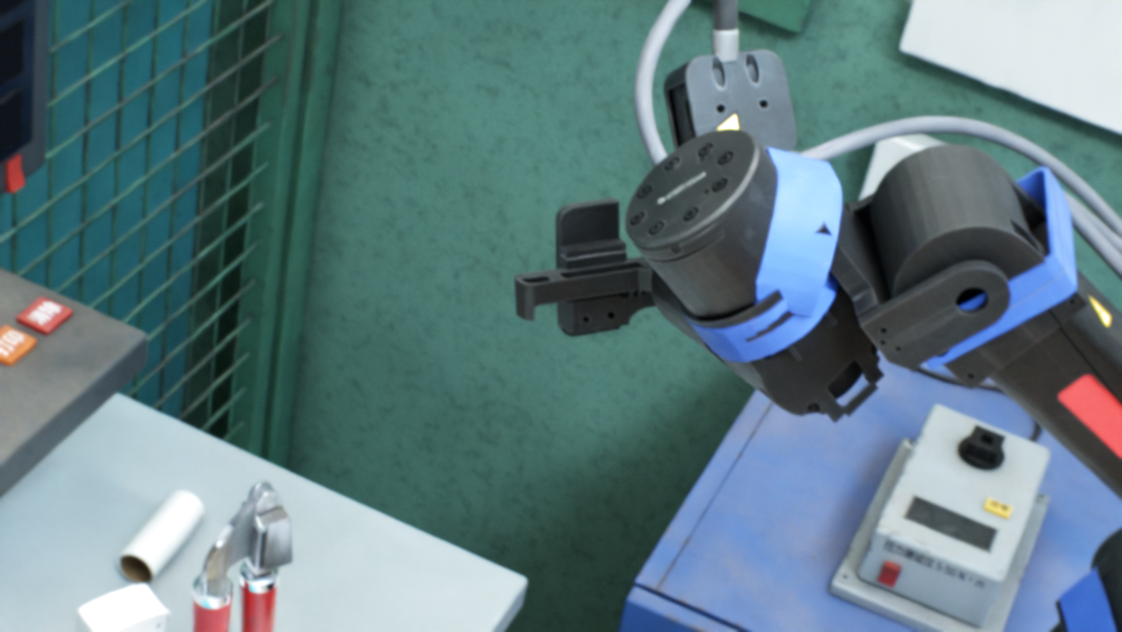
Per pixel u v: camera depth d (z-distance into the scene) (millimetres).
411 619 1330
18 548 1316
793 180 738
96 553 1326
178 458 1421
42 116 1224
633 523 2129
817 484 1637
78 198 1760
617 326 862
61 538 1332
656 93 1848
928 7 1666
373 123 2005
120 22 1709
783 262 730
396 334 2135
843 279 743
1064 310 743
